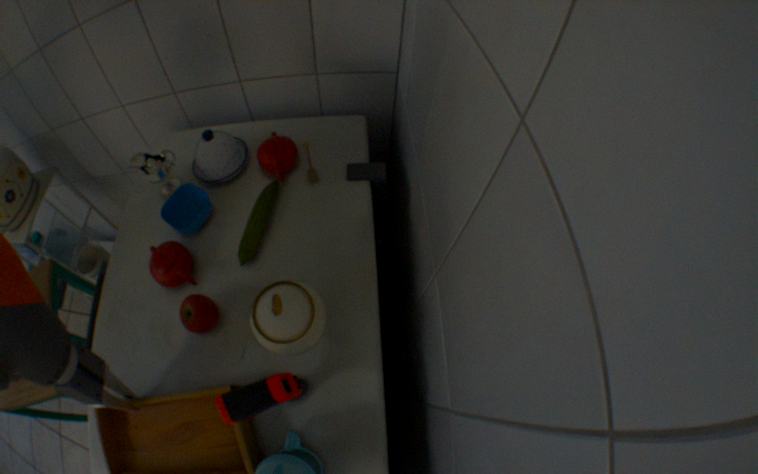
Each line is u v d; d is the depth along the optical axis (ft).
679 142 0.225
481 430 0.815
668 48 0.203
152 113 2.366
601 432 0.327
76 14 1.247
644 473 0.200
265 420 1.341
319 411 1.383
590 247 0.420
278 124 2.364
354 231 1.898
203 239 1.845
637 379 0.280
